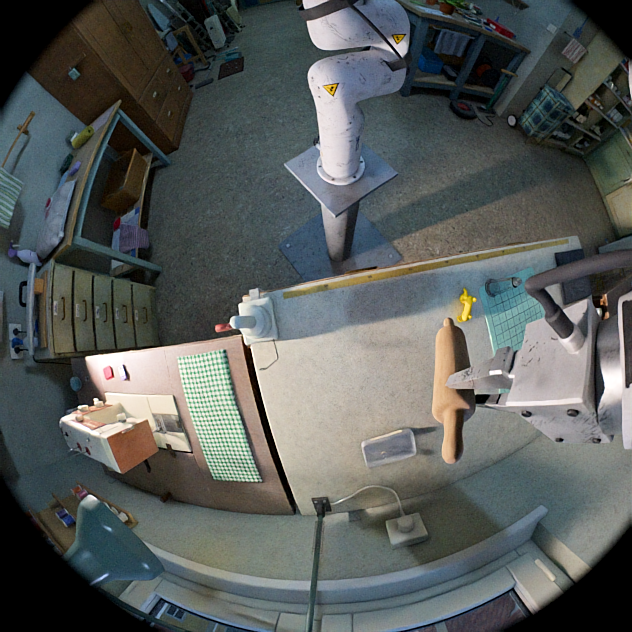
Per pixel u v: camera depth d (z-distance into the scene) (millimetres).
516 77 950
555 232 1289
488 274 504
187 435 470
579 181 1361
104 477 413
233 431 470
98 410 383
